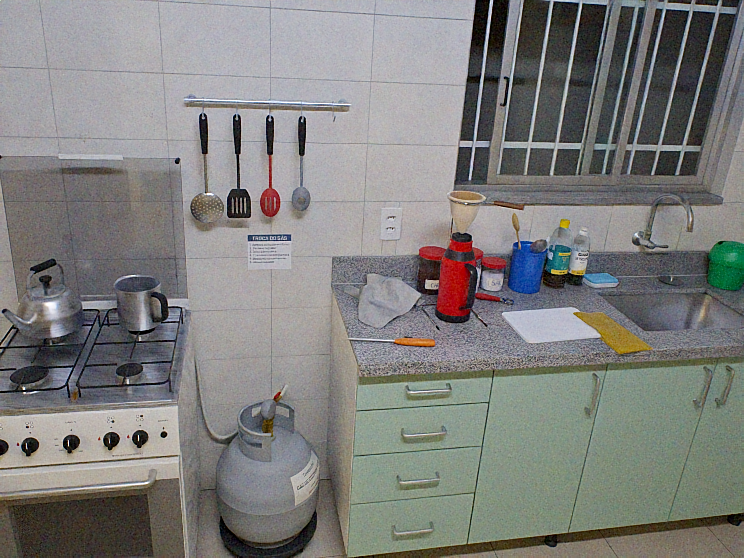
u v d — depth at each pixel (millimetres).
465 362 1799
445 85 2058
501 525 2146
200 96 1926
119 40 1824
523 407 1960
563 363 1869
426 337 1904
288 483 2047
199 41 1866
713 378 2067
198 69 1895
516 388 1925
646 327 2431
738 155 2375
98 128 1906
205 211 1991
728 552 2361
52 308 1764
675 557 2323
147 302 1823
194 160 1998
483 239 2307
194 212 1991
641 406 2055
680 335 2016
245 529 2071
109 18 1797
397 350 1819
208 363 2290
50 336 1774
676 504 2277
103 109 1888
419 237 2254
